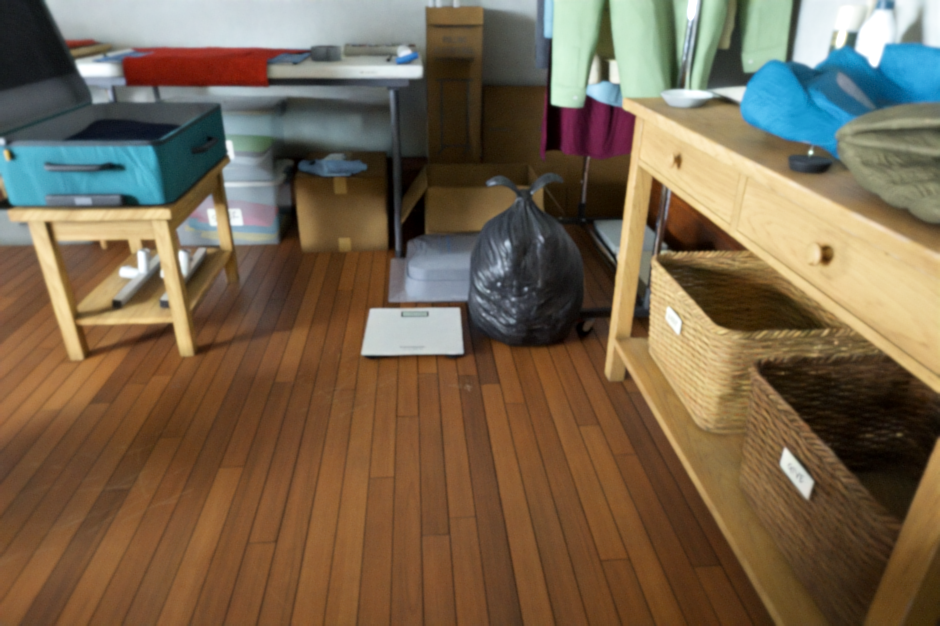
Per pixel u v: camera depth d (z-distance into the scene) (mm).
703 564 1252
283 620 1132
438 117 2807
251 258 2631
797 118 999
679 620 1141
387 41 2855
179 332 1893
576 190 3089
